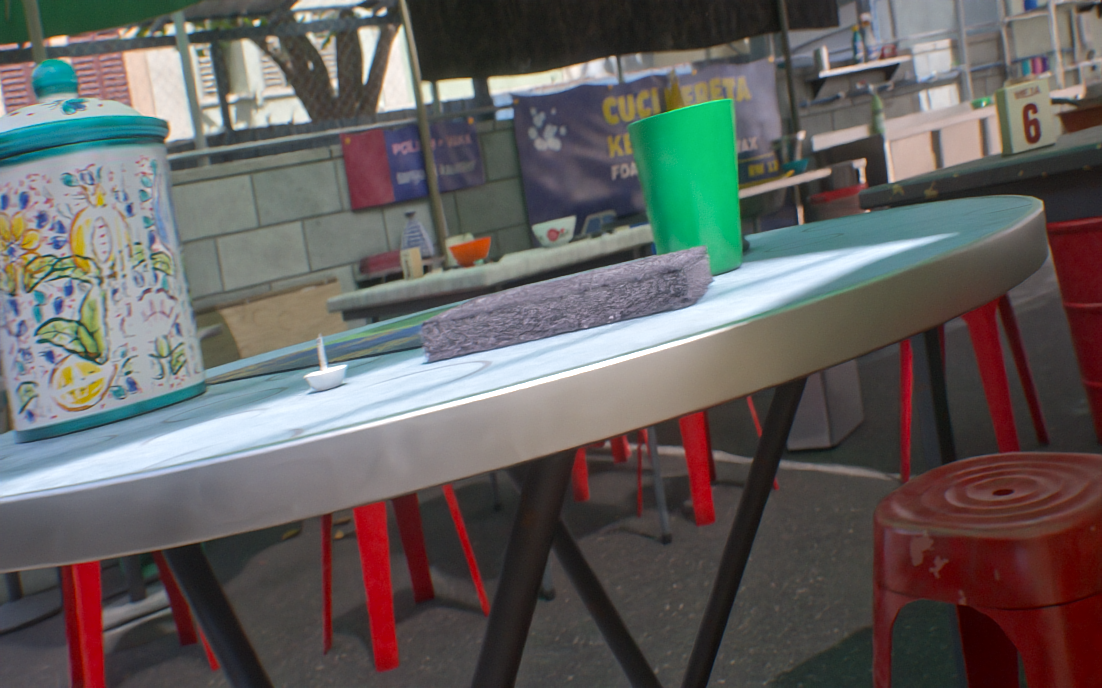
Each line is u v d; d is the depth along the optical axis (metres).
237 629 0.733
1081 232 2.855
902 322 0.476
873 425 3.811
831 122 7.000
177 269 0.736
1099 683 1.064
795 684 2.045
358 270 5.183
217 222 4.830
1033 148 1.514
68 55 10.110
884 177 6.356
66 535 0.430
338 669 2.710
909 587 1.173
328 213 5.114
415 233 5.181
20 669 3.384
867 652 2.107
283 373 0.760
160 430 0.569
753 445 3.927
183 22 4.811
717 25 6.416
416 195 5.339
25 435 0.694
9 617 3.911
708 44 6.363
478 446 0.408
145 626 3.346
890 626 1.201
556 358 0.464
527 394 0.409
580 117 5.902
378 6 11.616
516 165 5.685
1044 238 0.618
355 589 3.356
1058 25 8.391
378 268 5.057
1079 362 3.012
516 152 5.688
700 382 0.426
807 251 0.713
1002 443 2.902
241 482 0.410
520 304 0.562
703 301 0.553
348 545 3.925
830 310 0.453
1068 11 8.470
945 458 1.606
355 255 5.176
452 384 0.462
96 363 0.684
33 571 4.385
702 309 0.517
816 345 0.449
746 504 0.921
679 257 0.589
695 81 6.361
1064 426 3.272
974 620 1.415
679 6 6.260
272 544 4.239
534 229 2.983
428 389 0.465
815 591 2.461
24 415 0.691
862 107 7.165
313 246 5.066
